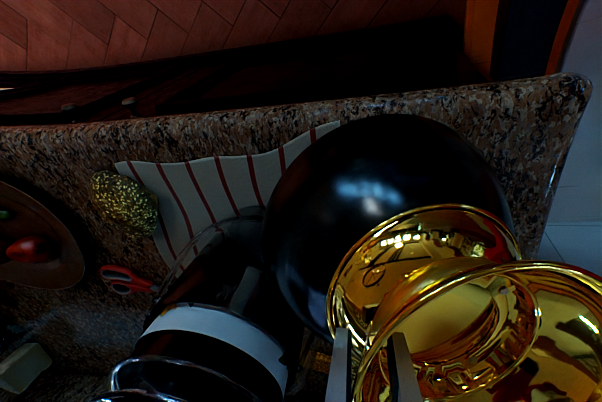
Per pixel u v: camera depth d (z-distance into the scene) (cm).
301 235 22.1
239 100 65.0
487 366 20.8
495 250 18.4
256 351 31.5
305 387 74.3
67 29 135.0
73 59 141.3
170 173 48.5
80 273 63.6
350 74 71.2
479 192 20.8
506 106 34.7
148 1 122.4
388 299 17.8
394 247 18.3
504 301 19.3
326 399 13.8
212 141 44.2
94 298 71.7
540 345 19.1
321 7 111.9
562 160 36.9
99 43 135.0
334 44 100.0
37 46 141.9
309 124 40.1
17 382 85.0
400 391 14.2
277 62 97.4
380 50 87.4
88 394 88.1
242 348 30.8
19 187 56.8
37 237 60.7
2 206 59.2
